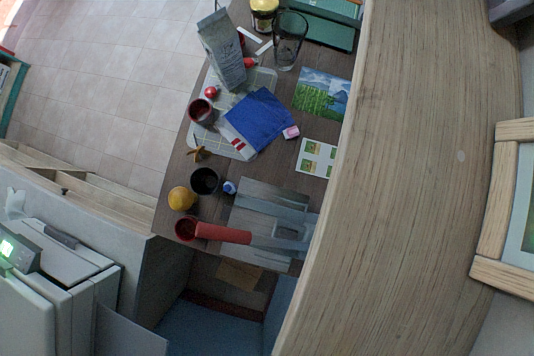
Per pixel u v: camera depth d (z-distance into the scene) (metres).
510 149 0.120
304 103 0.609
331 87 0.612
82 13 1.467
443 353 0.129
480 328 0.130
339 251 0.135
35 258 0.374
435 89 0.142
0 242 0.361
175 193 0.529
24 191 0.611
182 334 0.896
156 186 1.371
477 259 0.126
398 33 0.145
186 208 0.547
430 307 0.132
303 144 0.602
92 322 0.463
